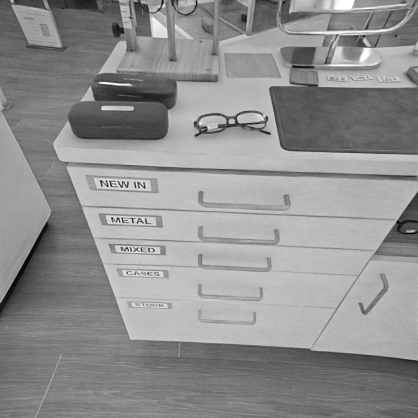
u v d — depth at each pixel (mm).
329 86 710
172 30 698
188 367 1139
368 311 813
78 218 1625
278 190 580
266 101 658
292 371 1139
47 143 2074
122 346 1185
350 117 614
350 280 783
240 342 1082
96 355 1163
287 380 1119
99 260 1448
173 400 1069
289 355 1176
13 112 2323
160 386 1096
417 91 688
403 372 1157
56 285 1357
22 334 1214
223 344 1197
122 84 600
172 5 650
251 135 569
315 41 2447
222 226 658
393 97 671
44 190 1764
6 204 1232
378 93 684
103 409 1051
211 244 704
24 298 1314
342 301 858
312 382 1118
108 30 3598
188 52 781
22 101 2438
